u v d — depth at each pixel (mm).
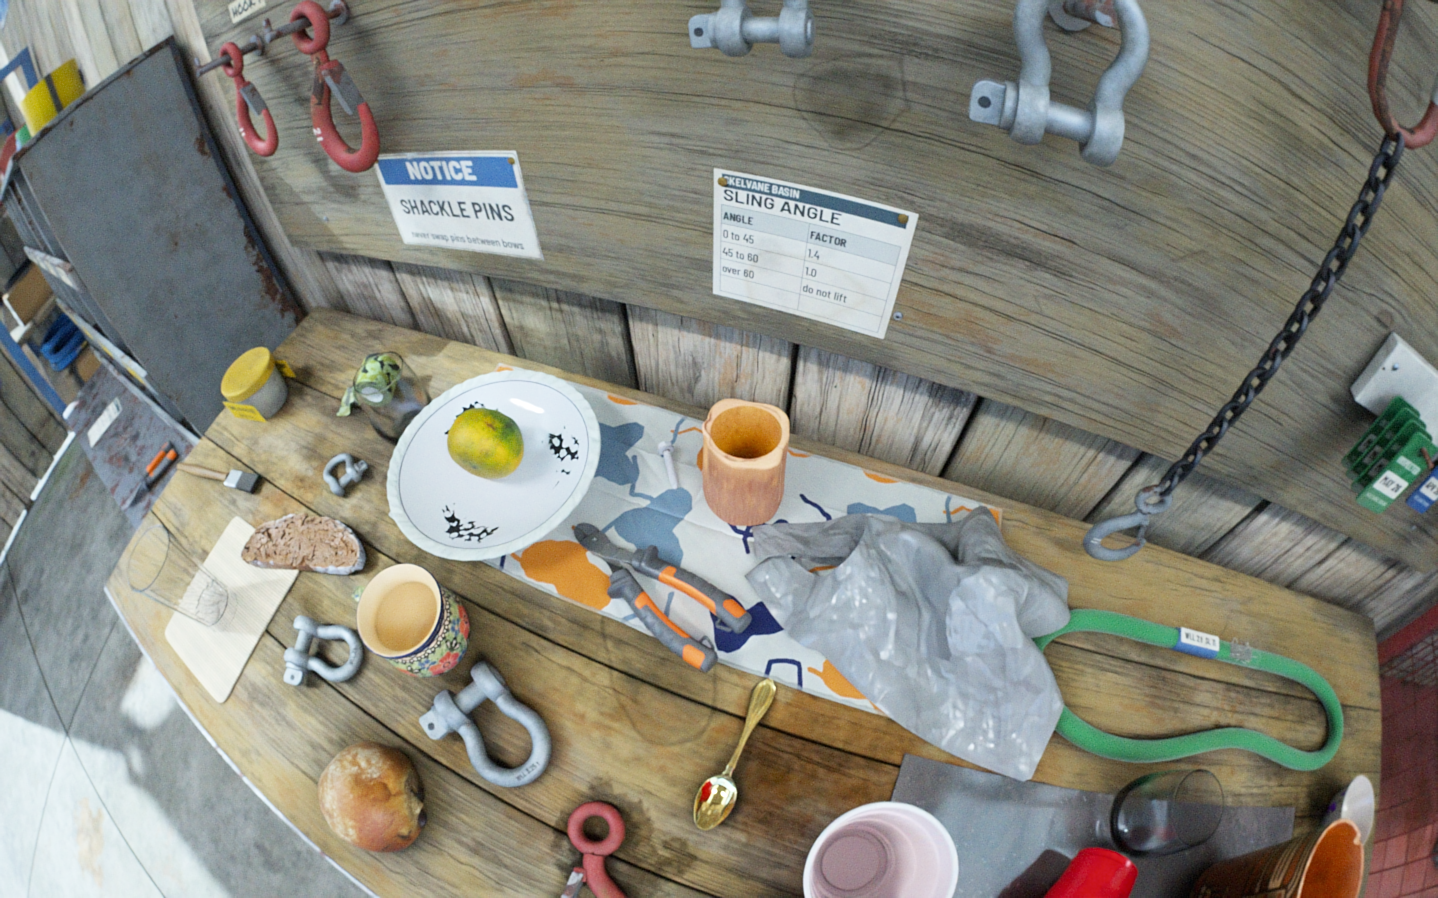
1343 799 231
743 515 525
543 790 396
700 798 389
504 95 382
